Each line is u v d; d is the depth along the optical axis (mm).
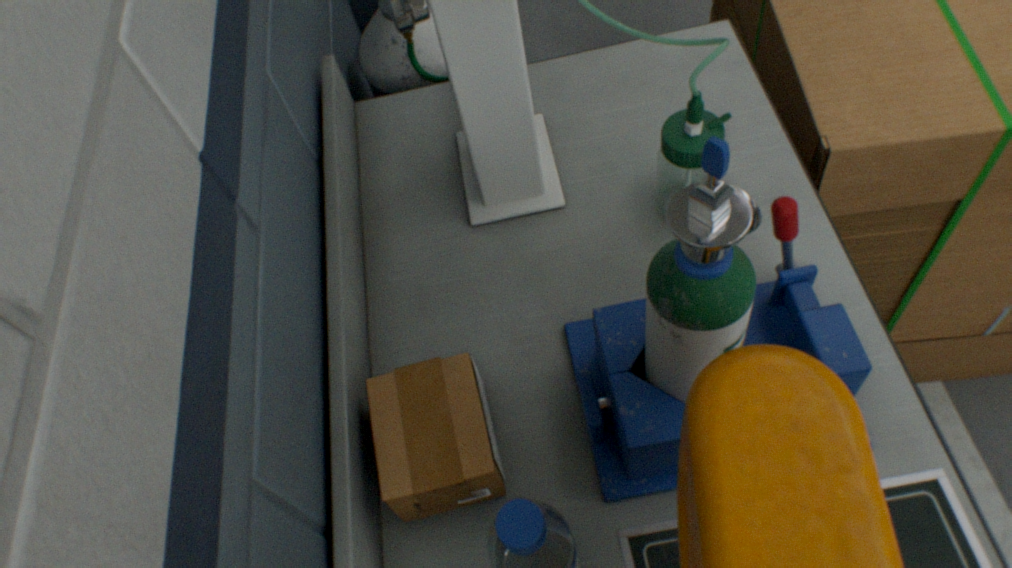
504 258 886
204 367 502
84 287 387
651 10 2414
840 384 414
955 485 676
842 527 362
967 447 1547
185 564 428
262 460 568
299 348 705
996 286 1298
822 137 993
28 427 330
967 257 1215
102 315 398
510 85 762
